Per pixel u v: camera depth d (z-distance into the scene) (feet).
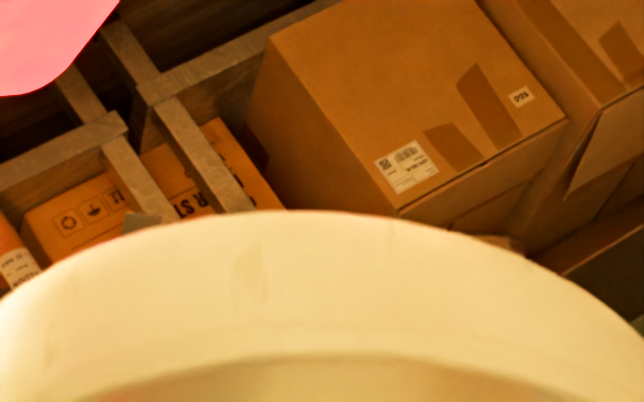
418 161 7.301
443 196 7.322
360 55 7.509
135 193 7.265
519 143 7.996
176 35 8.232
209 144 7.304
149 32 8.029
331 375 0.318
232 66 7.496
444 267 0.468
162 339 0.423
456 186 7.321
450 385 0.320
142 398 0.321
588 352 0.454
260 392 0.315
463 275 0.466
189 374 0.325
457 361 0.330
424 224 7.505
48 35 4.286
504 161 7.458
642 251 11.149
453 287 0.457
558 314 0.467
